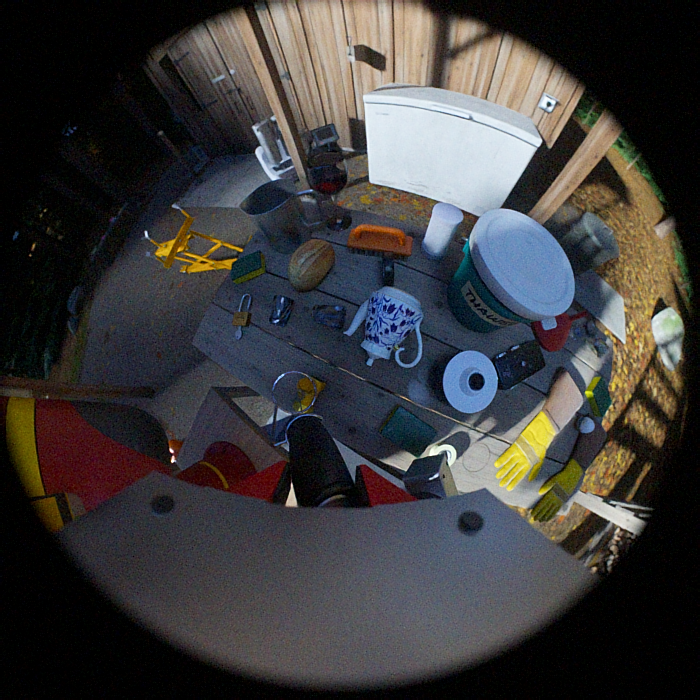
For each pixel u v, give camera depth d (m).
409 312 0.315
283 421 1.053
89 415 0.101
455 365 0.316
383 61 0.624
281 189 0.395
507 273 0.212
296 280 0.415
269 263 0.504
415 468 0.252
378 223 0.481
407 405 0.381
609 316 0.902
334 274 0.465
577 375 0.314
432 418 0.367
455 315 0.394
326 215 0.513
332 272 0.467
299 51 0.608
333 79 0.882
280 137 1.220
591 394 0.277
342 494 0.068
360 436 0.382
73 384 0.661
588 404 0.289
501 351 0.369
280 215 0.358
